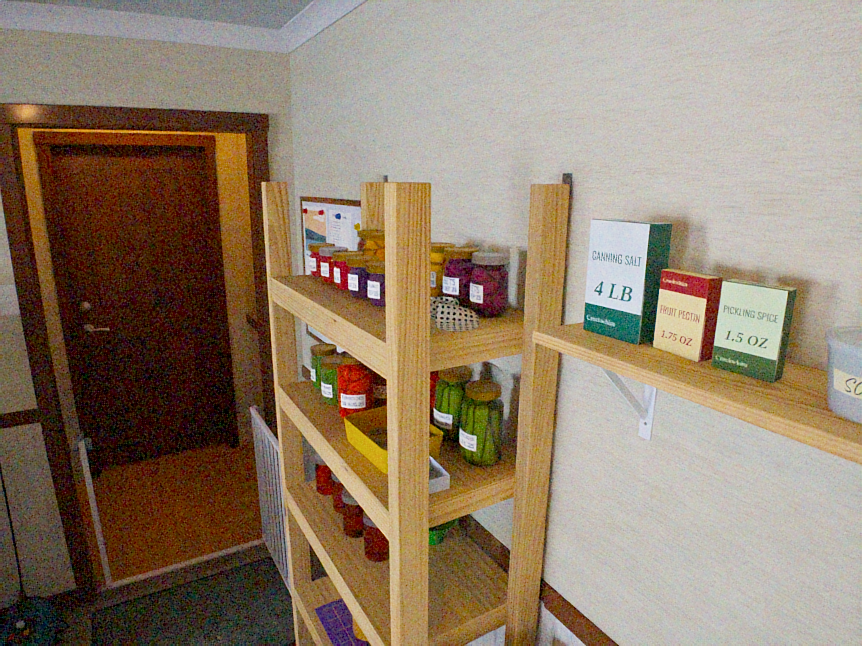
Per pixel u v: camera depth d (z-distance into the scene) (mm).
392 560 975
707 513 819
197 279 3469
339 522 1482
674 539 878
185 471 3418
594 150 929
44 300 2974
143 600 2317
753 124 691
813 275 651
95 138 2919
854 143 593
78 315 3153
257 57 2200
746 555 769
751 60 681
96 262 3148
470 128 1230
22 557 2129
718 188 745
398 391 873
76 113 1901
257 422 2532
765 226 696
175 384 3540
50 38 1823
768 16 654
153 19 1935
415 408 898
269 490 2500
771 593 740
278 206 1456
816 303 652
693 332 682
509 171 1131
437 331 963
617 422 959
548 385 1052
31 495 2103
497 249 1199
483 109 1180
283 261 1496
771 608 741
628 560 970
